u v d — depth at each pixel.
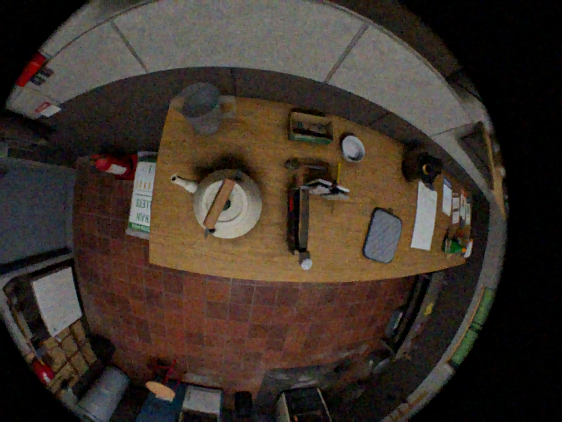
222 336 1.444
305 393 1.389
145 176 1.110
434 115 0.256
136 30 0.181
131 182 1.361
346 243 0.534
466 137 0.204
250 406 1.244
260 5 0.154
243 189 0.395
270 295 1.424
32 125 0.333
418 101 0.253
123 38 0.191
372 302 1.451
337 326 1.457
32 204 0.832
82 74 0.255
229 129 0.511
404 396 0.589
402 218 0.533
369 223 0.532
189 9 0.158
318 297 1.433
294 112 0.461
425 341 0.896
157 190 0.518
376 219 0.520
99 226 1.376
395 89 0.267
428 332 0.923
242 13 0.178
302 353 1.470
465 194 0.535
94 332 1.447
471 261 0.622
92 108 0.484
